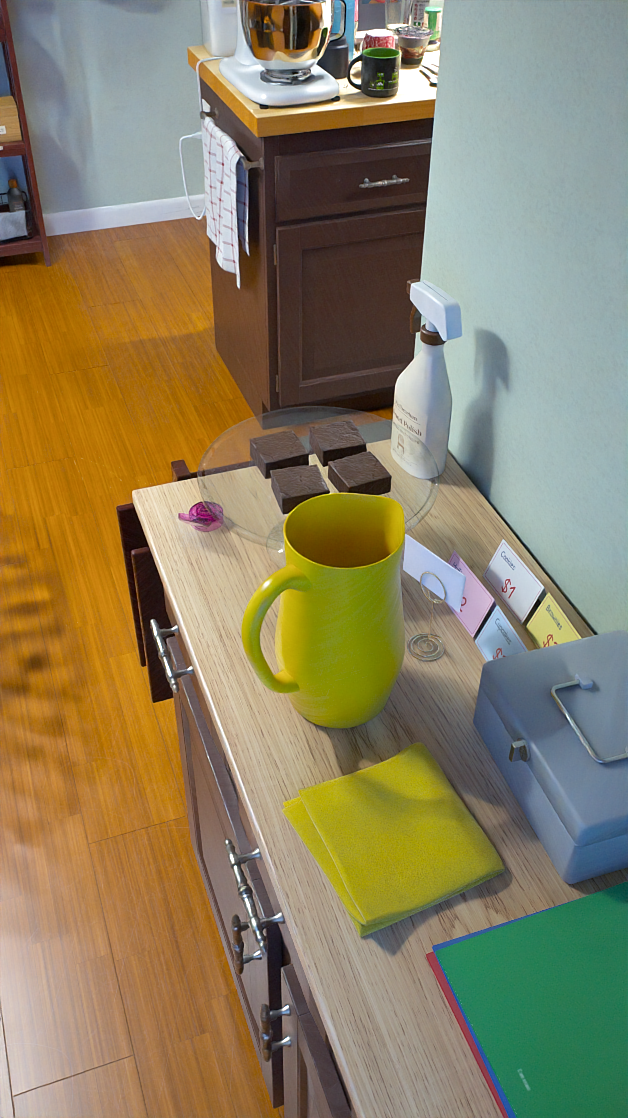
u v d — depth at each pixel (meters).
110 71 3.742
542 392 1.151
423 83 2.499
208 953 1.745
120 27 3.662
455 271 1.292
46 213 3.988
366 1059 0.775
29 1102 1.560
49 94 3.722
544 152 1.043
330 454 1.167
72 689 2.205
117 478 2.795
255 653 0.912
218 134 2.543
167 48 3.759
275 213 2.485
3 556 2.542
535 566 1.212
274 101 2.325
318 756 0.995
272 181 2.433
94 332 3.429
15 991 1.693
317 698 0.978
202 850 1.704
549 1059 0.762
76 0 3.561
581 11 0.935
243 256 2.760
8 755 2.068
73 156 3.887
